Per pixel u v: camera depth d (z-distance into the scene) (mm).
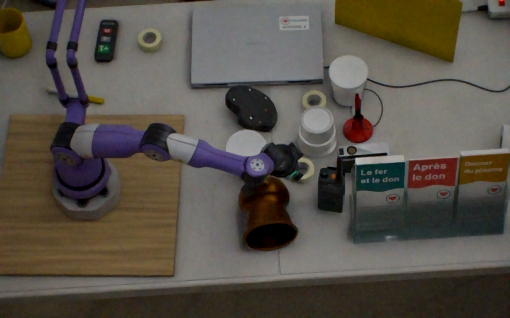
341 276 2627
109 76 2883
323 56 2889
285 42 2886
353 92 2755
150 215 2694
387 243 2655
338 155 2696
